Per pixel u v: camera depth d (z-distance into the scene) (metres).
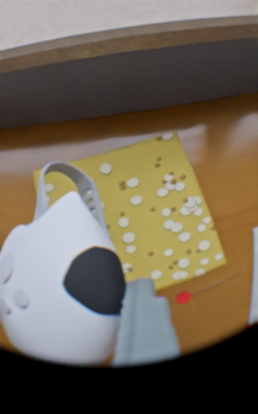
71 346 0.052
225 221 0.161
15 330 0.063
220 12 0.170
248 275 0.128
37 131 0.234
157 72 0.351
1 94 0.365
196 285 0.135
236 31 0.173
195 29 0.171
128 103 0.408
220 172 0.186
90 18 0.184
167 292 0.136
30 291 0.073
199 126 0.213
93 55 0.187
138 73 0.350
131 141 0.216
